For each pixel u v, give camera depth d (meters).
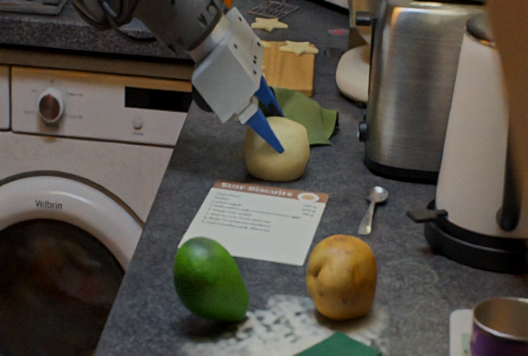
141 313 1.571
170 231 1.767
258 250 1.730
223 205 1.845
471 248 1.716
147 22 1.871
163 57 2.609
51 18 2.542
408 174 1.945
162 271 1.667
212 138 2.059
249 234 1.770
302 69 2.311
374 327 1.571
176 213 1.816
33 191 2.620
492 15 0.556
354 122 2.152
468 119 1.714
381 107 1.938
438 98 1.916
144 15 1.862
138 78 2.589
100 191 2.661
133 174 2.638
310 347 1.465
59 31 2.535
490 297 1.654
